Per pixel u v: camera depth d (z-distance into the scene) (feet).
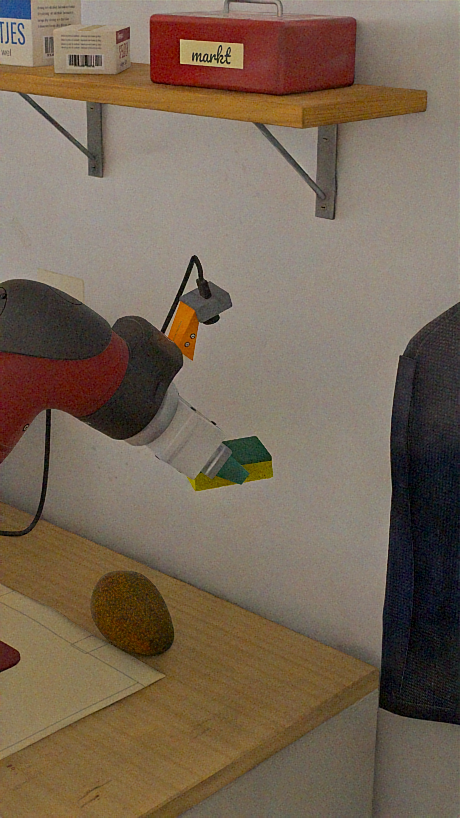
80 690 4.168
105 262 4.888
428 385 3.919
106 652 4.391
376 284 4.060
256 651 4.418
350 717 4.262
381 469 4.224
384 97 3.623
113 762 3.812
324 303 4.220
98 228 4.870
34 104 4.511
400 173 3.901
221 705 4.103
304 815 4.194
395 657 4.240
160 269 4.697
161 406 3.957
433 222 3.864
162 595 4.789
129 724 3.998
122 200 4.745
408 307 3.999
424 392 3.939
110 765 3.798
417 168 3.857
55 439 5.356
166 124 4.505
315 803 4.227
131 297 4.837
